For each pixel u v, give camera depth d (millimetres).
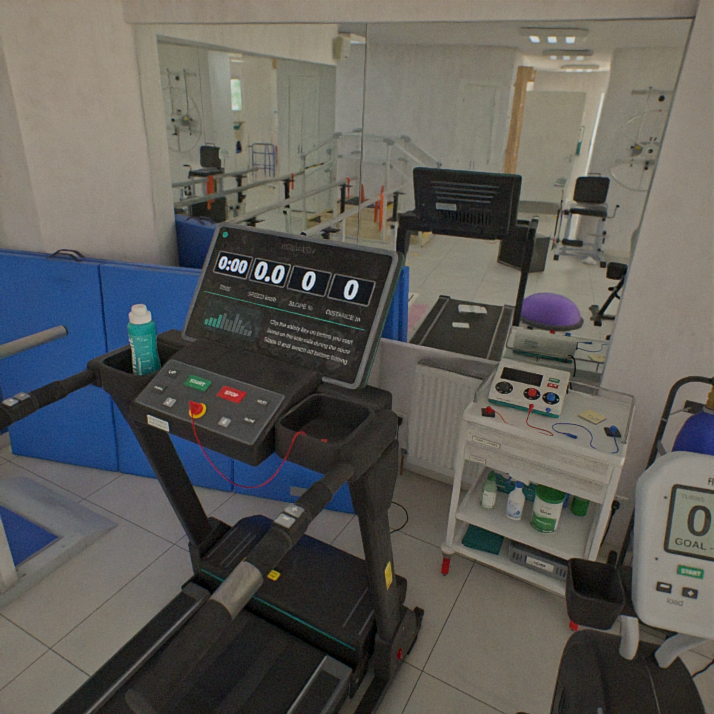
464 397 2633
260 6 2326
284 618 1960
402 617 1862
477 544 2382
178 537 2564
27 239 2803
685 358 2100
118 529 2597
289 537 1011
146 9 2541
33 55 2467
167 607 1983
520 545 2400
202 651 842
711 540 1052
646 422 2252
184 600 2012
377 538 1450
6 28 2384
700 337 2051
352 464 1201
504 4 1976
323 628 1874
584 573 1200
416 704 1905
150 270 2553
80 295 2668
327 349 1480
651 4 1815
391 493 1441
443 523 2713
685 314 2048
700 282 1990
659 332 2111
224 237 1691
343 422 1418
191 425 1344
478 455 2108
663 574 1069
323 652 1865
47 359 2826
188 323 1680
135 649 1833
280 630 1932
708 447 1866
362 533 1435
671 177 1922
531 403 2119
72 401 2878
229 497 2827
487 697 1937
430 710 1889
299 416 1380
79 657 2017
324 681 1756
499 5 1983
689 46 1779
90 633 2105
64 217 2761
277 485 2777
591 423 2096
